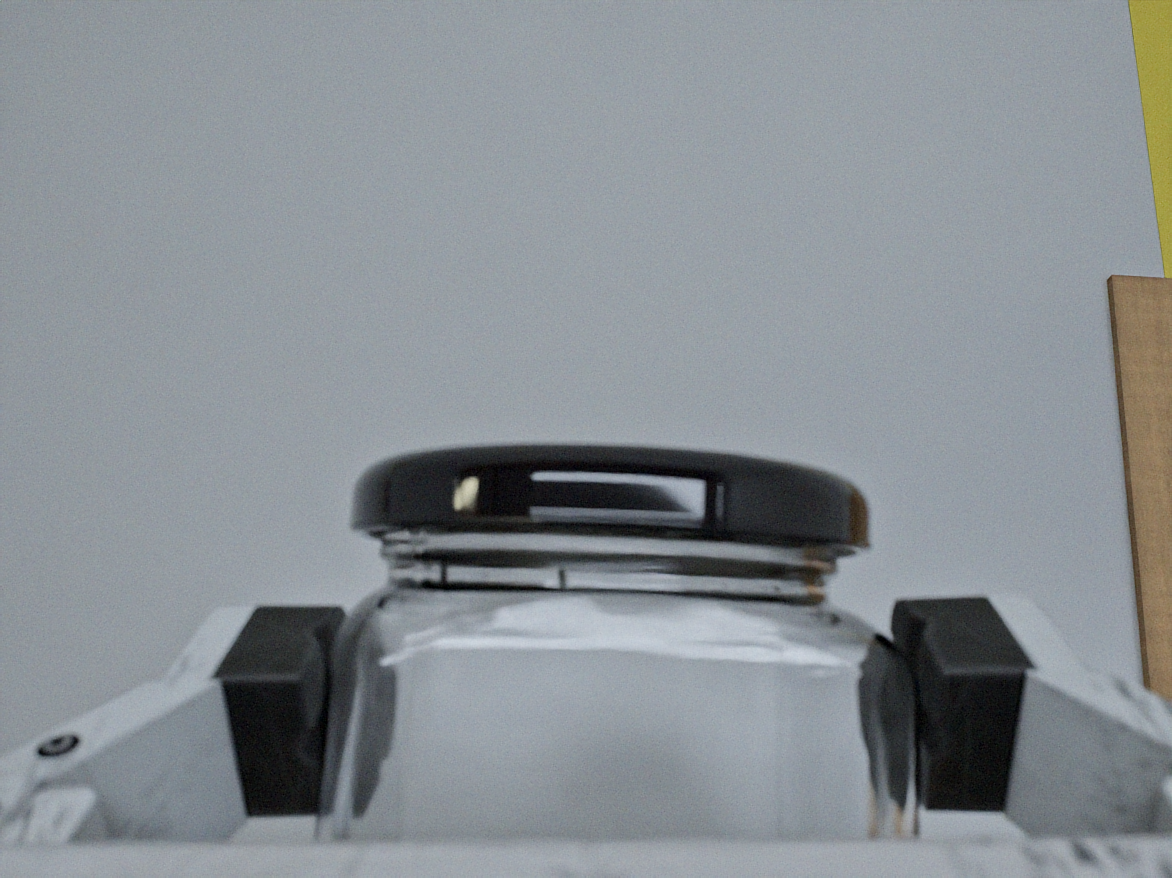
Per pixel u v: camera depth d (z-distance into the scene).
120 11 0.426
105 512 0.343
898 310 0.353
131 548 0.338
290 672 0.101
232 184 0.390
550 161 0.385
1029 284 0.354
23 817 0.080
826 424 0.339
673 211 0.374
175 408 0.356
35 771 0.086
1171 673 0.300
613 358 0.353
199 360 0.363
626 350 0.354
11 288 0.378
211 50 0.415
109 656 0.325
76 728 0.092
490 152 0.388
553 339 0.357
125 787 0.092
